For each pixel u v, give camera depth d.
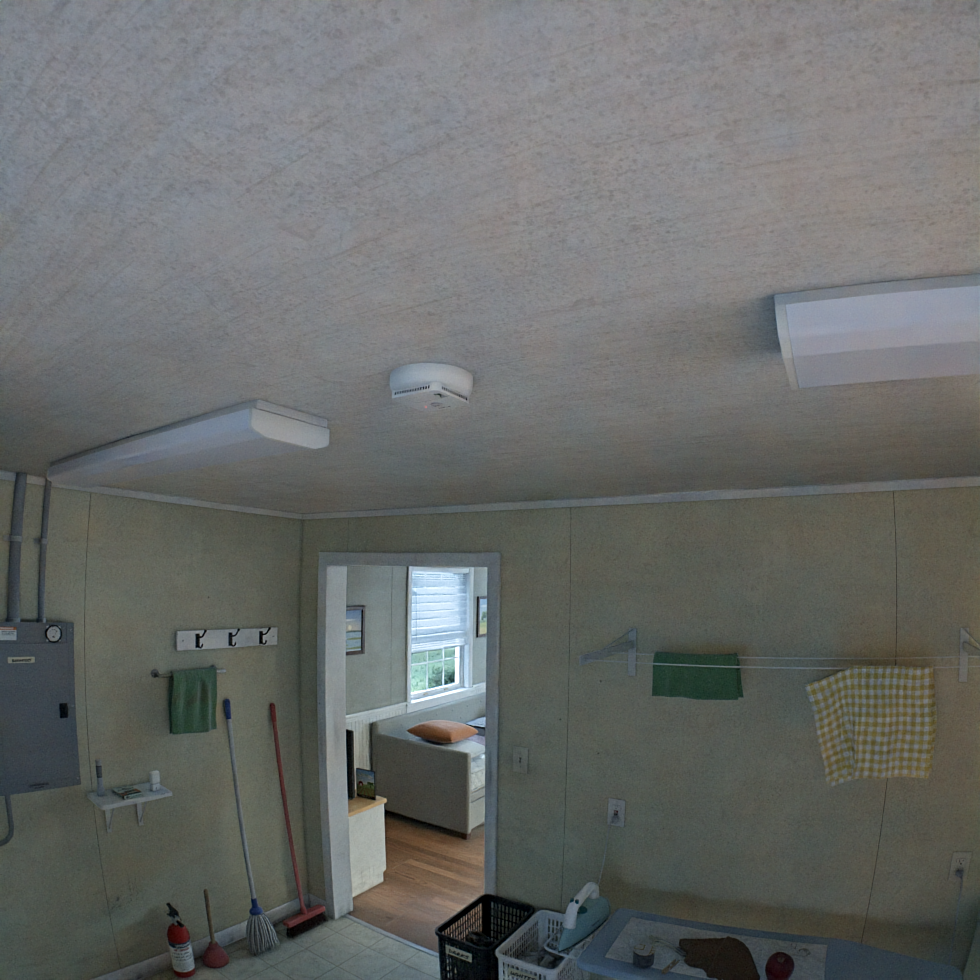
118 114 0.314
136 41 0.255
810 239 0.483
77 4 0.214
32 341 0.686
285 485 2.114
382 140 0.382
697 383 0.925
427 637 5.363
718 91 0.320
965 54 0.237
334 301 0.652
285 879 2.792
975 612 1.600
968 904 1.424
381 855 3.320
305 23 0.267
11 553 1.763
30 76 0.255
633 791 2.119
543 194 0.453
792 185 0.409
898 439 1.215
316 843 2.911
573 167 0.415
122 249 0.493
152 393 0.970
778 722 1.893
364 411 1.127
